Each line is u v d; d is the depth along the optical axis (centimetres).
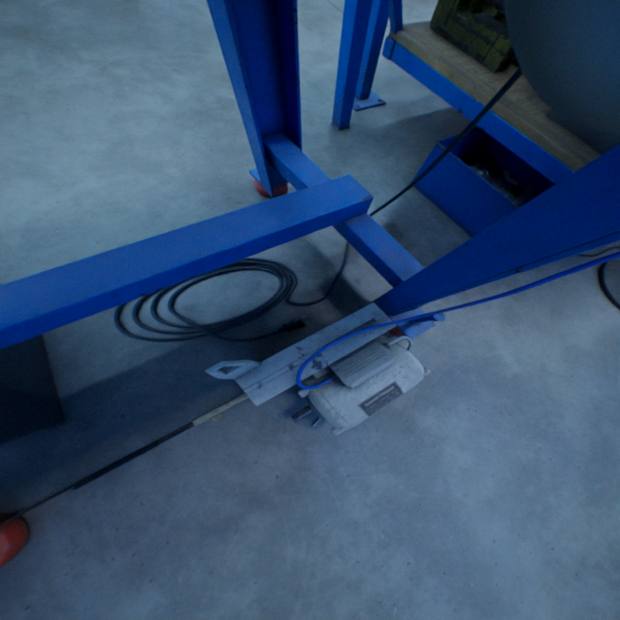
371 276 57.4
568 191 12.2
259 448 42.9
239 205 60.3
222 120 69.9
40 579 34.5
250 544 38.3
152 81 72.3
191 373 45.9
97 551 36.2
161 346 47.0
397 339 37.3
